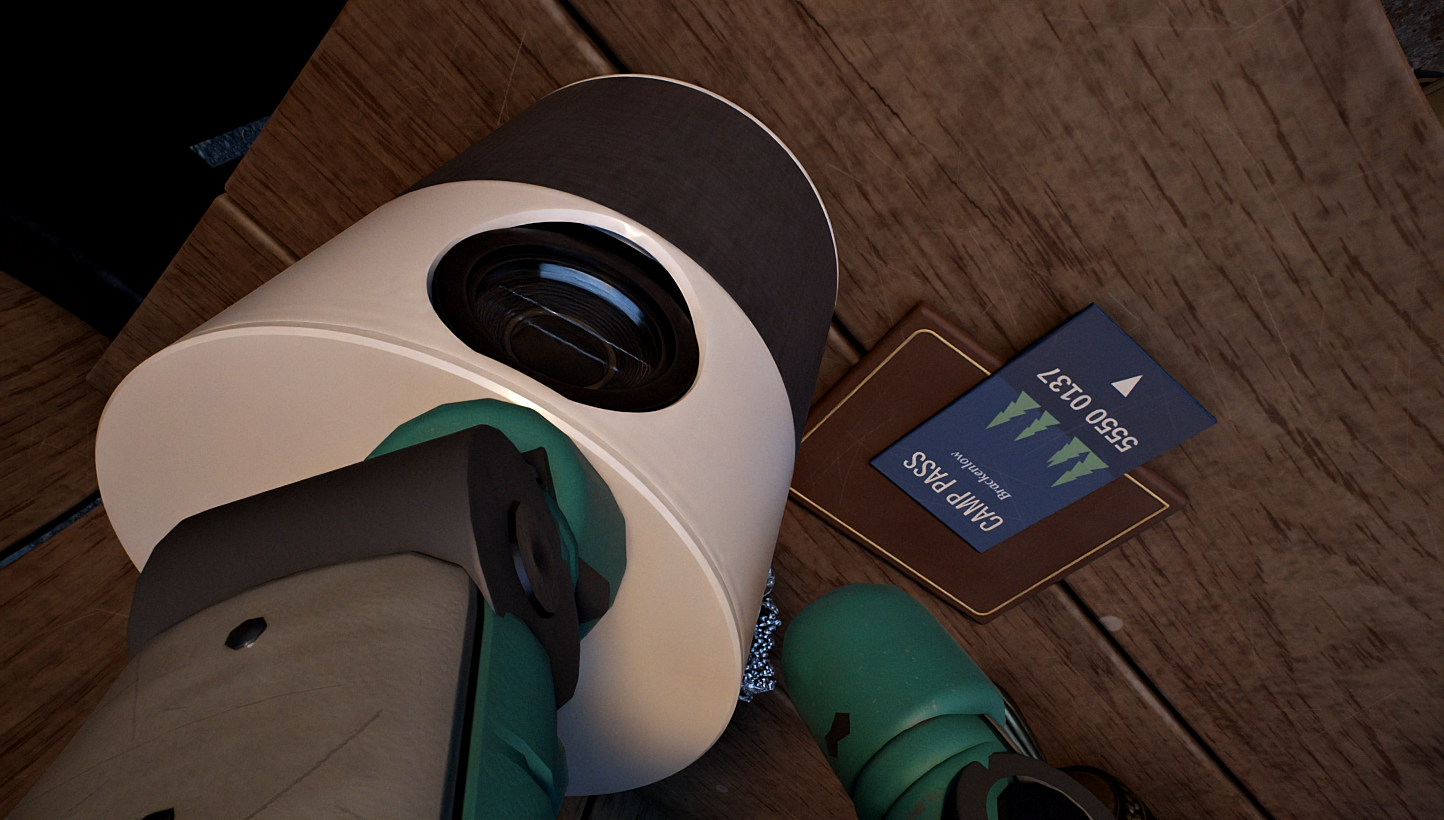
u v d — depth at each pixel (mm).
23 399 334
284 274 132
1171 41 189
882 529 289
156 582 54
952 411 251
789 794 420
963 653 121
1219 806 346
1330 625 278
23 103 367
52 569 315
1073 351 230
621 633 132
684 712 142
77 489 331
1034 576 286
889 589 128
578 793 168
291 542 54
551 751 51
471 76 231
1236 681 302
